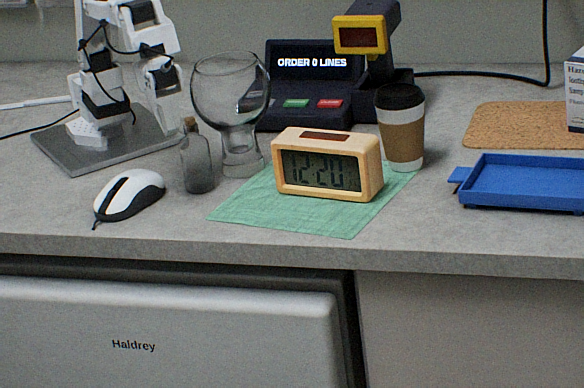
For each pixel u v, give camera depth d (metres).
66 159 2.173
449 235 1.852
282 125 2.178
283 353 1.946
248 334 1.950
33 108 2.390
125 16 1.924
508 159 1.975
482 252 1.805
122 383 2.050
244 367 1.975
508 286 1.842
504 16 2.293
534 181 1.928
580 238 1.806
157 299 1.977
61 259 2.098
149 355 2.015
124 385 2.051
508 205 1.881
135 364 2.029
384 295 1.902
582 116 2.042
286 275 1.980
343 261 1.868
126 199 1.996
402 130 1.982
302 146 1.956
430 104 2.214
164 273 2.030
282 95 2.233
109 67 2.155
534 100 2.182
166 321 1.981
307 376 1.951
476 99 2.210
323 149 1.943
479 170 1.971
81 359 2.054
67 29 2.538
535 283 1.829
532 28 2.288
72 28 2.534
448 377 1.926
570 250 1.783
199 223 1.963
